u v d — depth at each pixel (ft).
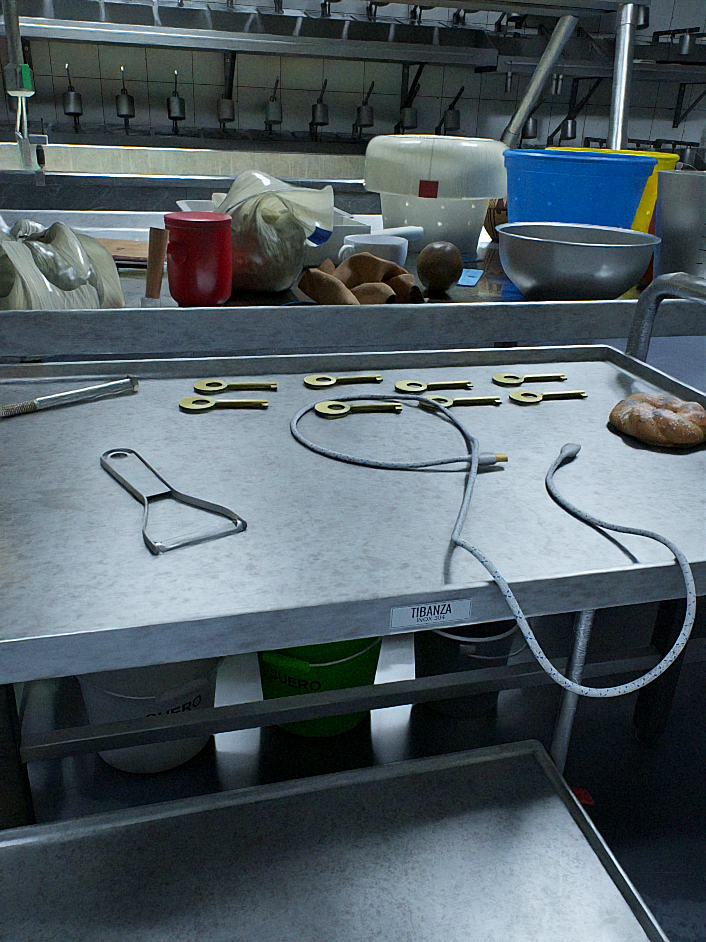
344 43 13.521
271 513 1.854
